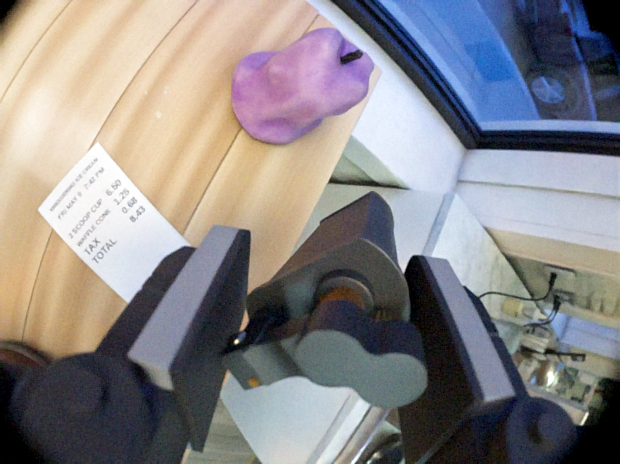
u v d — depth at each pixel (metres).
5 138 0.177
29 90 0.182
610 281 0.615
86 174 0.224
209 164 0.280
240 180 0.297
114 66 0.221
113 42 0.215
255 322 0.055
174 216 0.271
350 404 0.650
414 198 0.816
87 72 0.209
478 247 0.804
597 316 0.879
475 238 0.788
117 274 0.248
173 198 0.268
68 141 0.212
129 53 0.226
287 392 0.824
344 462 0.609
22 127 0.185
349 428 0.647
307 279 0.058
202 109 0.269
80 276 0.231
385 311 0.054
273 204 0.318
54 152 0.206
